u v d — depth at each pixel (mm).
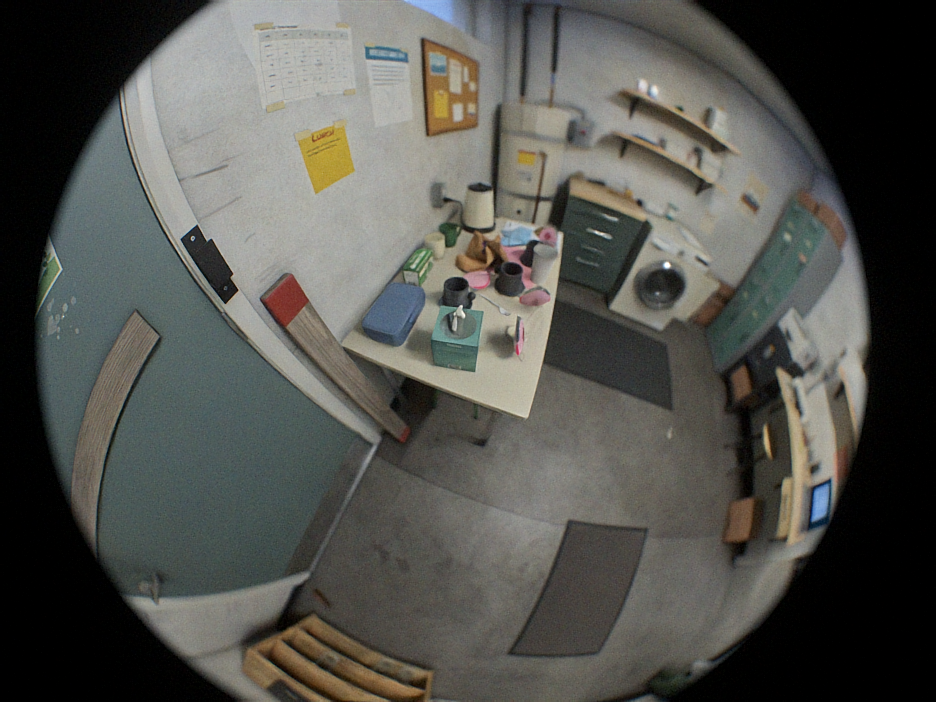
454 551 878
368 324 658
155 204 115
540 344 695
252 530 423
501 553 860
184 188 156
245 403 419
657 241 1130
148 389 173
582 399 1337
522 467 1128
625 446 1130
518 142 1161
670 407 1228
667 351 1510
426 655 466
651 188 1236
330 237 538
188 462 253
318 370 658
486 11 426
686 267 1124
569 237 1573
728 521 561
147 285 152
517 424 1272
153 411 182
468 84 722
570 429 1233
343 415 829
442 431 1262
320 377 675
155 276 164
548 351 1547
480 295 821
